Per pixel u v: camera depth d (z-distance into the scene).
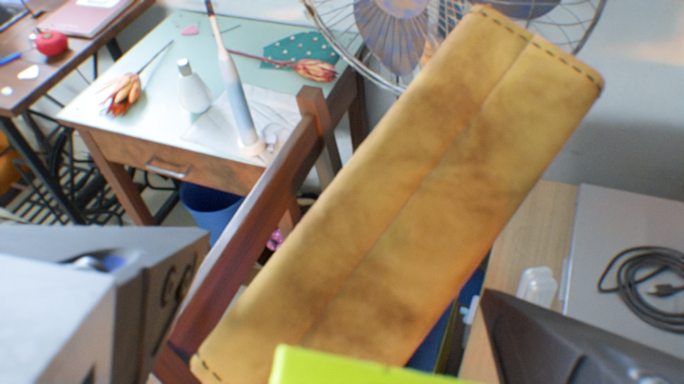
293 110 0.964
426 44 0.802
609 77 0.991
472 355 0.588
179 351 0.524
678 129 1.012
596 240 0.649
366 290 0.114
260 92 1.012
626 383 0.076
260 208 0.618
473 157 0.119
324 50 1.090
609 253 0.635
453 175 0.118
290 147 0.664
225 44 1.146
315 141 0.727
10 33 1.194
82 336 0.061
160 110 1.006
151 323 0.093
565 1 0.922
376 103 1.269
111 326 0.071
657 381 0.079
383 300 0.114
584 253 0.638
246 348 0.111
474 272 1.487
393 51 1.140
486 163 0.118
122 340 0.077
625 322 0.574
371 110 1.292
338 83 1.023
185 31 1.190
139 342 0.090
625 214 0.671
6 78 1.065
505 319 0.123
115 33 1.183
